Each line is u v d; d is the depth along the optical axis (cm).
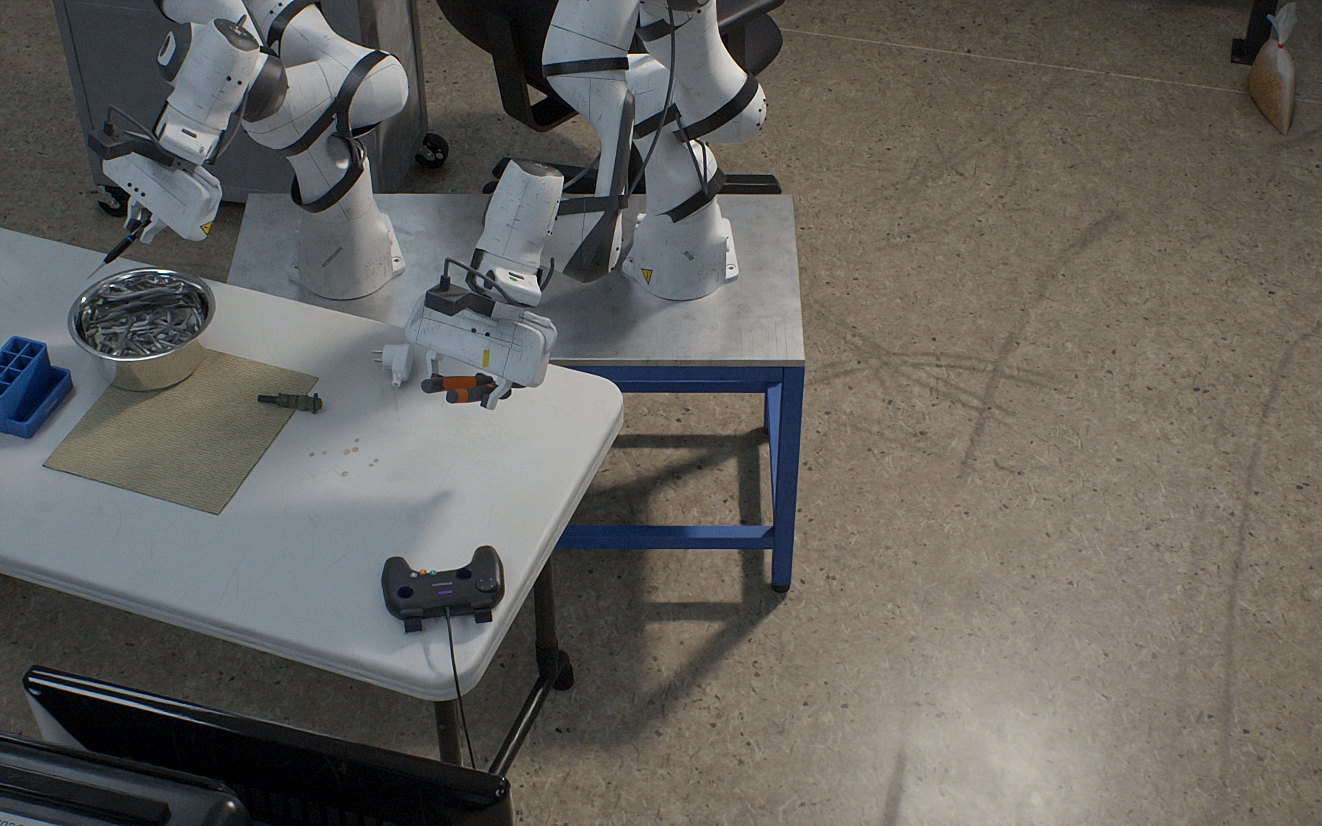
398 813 198.2
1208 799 318.7
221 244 421.2
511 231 264.3
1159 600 349.2
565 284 327.7
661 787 320.2
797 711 331.4
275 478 282.3
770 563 355.5
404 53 413.5
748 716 330.6
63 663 338.7
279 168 410.5
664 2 275.7
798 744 326.5
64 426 290.0
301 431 289.2
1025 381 390.4
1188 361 394.7
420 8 488.3
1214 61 471.8
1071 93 462.1
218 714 200.5
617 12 268.0
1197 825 315.1
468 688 259.6
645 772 322.4
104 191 423.6
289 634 261.5
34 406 292.2
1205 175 439.2
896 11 487.5
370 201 318.9
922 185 436.4
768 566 354.9
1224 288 411.0
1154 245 421.3
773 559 344.7
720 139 304.1
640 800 318.4
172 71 281.0
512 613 267.8
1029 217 428.2
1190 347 397.7
